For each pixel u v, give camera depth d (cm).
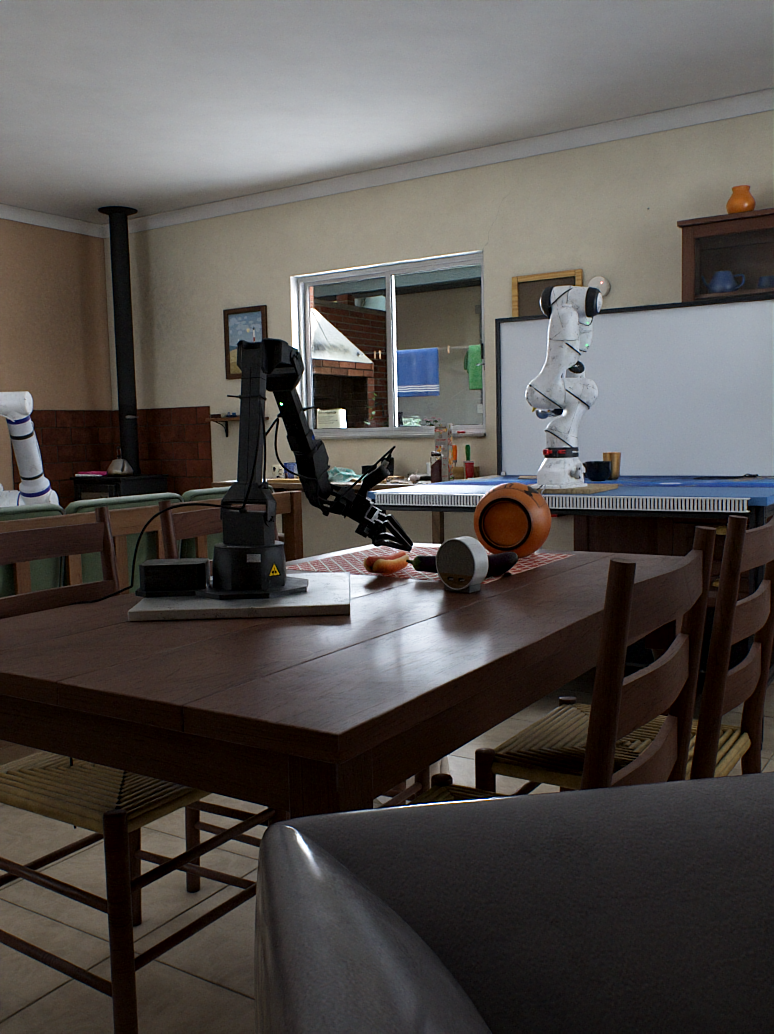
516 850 77.0
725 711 156.5
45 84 421.1
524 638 134.1
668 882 75.7
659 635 206.0
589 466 397.7
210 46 384.3
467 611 155.0
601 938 72.6
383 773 112.6
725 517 303.3
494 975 71.3
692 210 479.7
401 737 115.7
